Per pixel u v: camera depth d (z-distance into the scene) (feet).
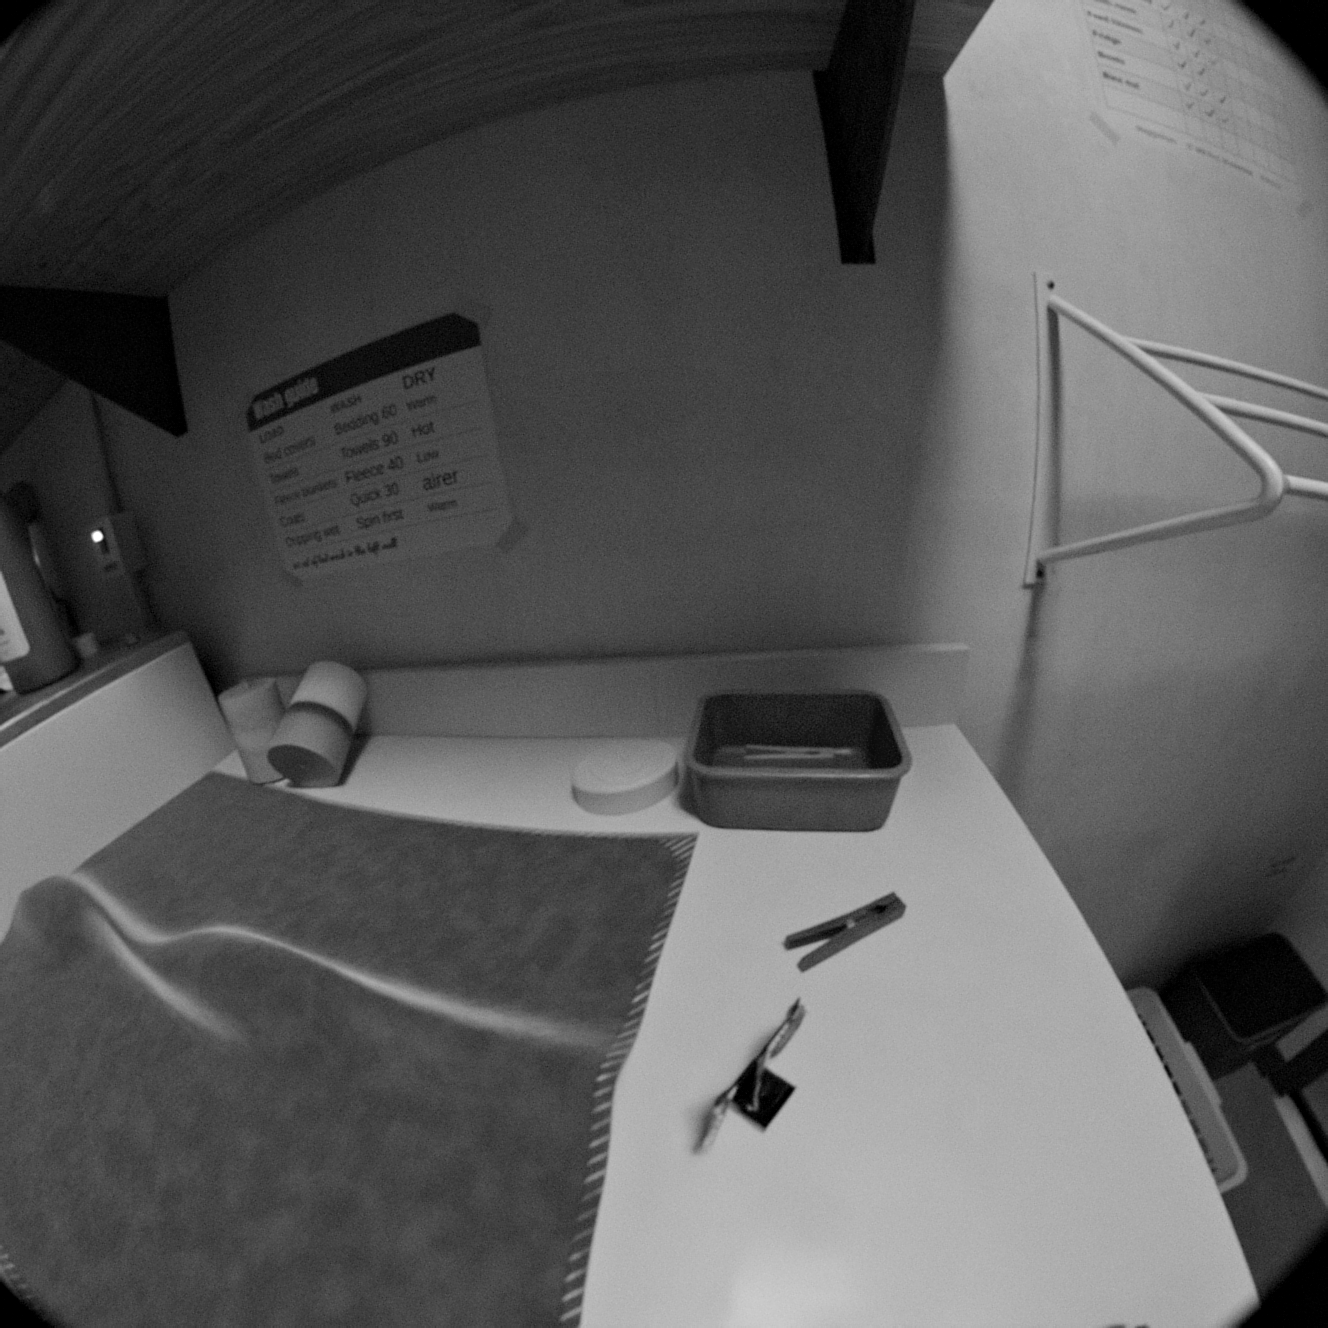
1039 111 0.639
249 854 1.116
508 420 1.250
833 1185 0.431
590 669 1.475
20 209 0.397
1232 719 1.235
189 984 0.613
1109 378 0.925
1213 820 1.434
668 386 1.162
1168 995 2.055
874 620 1.344
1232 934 1.746
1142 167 0.620
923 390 1.061
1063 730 1.387
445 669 1.565
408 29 0.489
